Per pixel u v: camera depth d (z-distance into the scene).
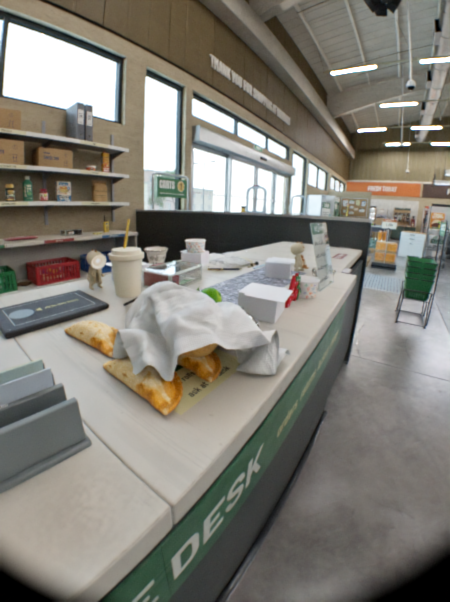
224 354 0.421
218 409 0.299
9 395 0.212
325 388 1.029
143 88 2.924
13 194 1.897
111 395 0.312
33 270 2.045
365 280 4.404
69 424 0.218
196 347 0.294
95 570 0.126
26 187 1.983
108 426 0.262
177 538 0.245
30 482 0.183
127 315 0.408
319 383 0.856
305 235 1.961
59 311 0.531
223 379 0.356
